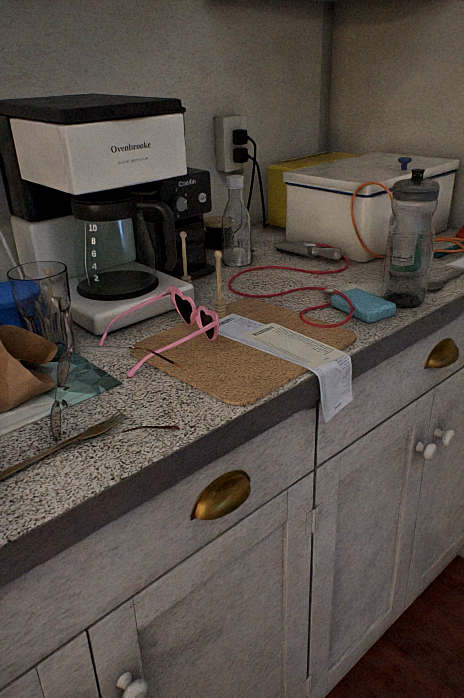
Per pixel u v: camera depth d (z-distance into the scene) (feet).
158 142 2.822
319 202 3.956
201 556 2.532
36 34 3.264
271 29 4.364
